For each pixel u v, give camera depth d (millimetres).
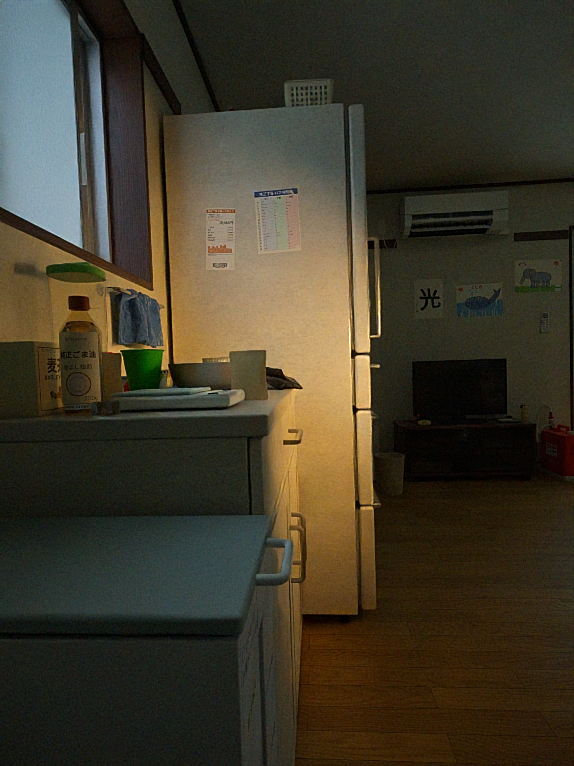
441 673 1234
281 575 379
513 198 3468
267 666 465
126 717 319
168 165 1433
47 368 622
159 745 319
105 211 1288
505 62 2070
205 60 1988
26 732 325
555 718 1068
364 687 1189
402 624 1471
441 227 3367
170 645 315
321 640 1399
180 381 836
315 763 967
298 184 1408
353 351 1494
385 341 3579
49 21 1040
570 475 3133
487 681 1197
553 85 2256
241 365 785
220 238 1429
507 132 2702
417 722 1068
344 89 2228
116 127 1294
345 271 1408
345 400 1425
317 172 1402
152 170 1375
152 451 558
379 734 1037
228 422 546
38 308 785
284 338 1430
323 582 1454
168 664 316
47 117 1019
